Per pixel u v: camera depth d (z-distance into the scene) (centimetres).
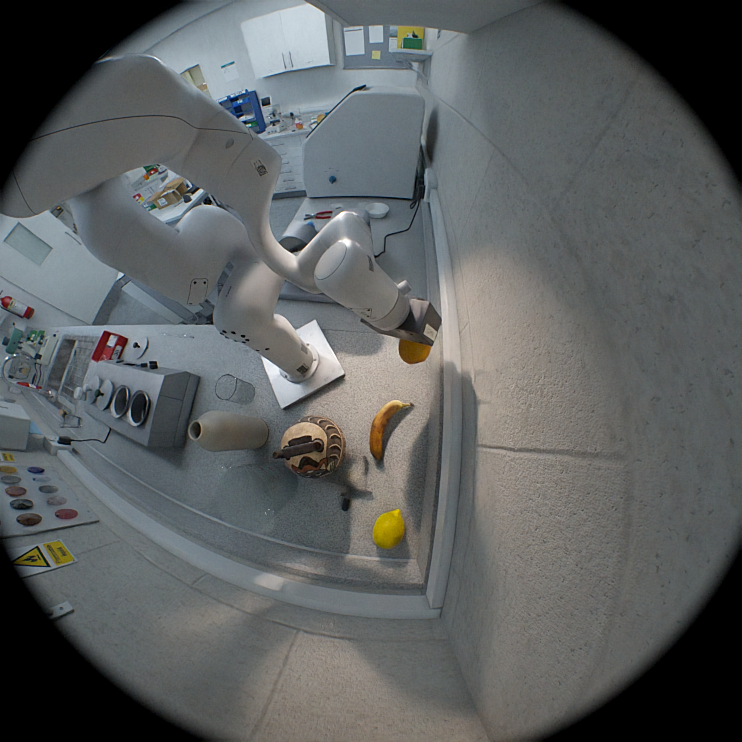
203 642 10.6
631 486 6.2
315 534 41.9
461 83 25.8
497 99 16.0
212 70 81.5
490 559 17.2
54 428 38.3
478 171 27.5
